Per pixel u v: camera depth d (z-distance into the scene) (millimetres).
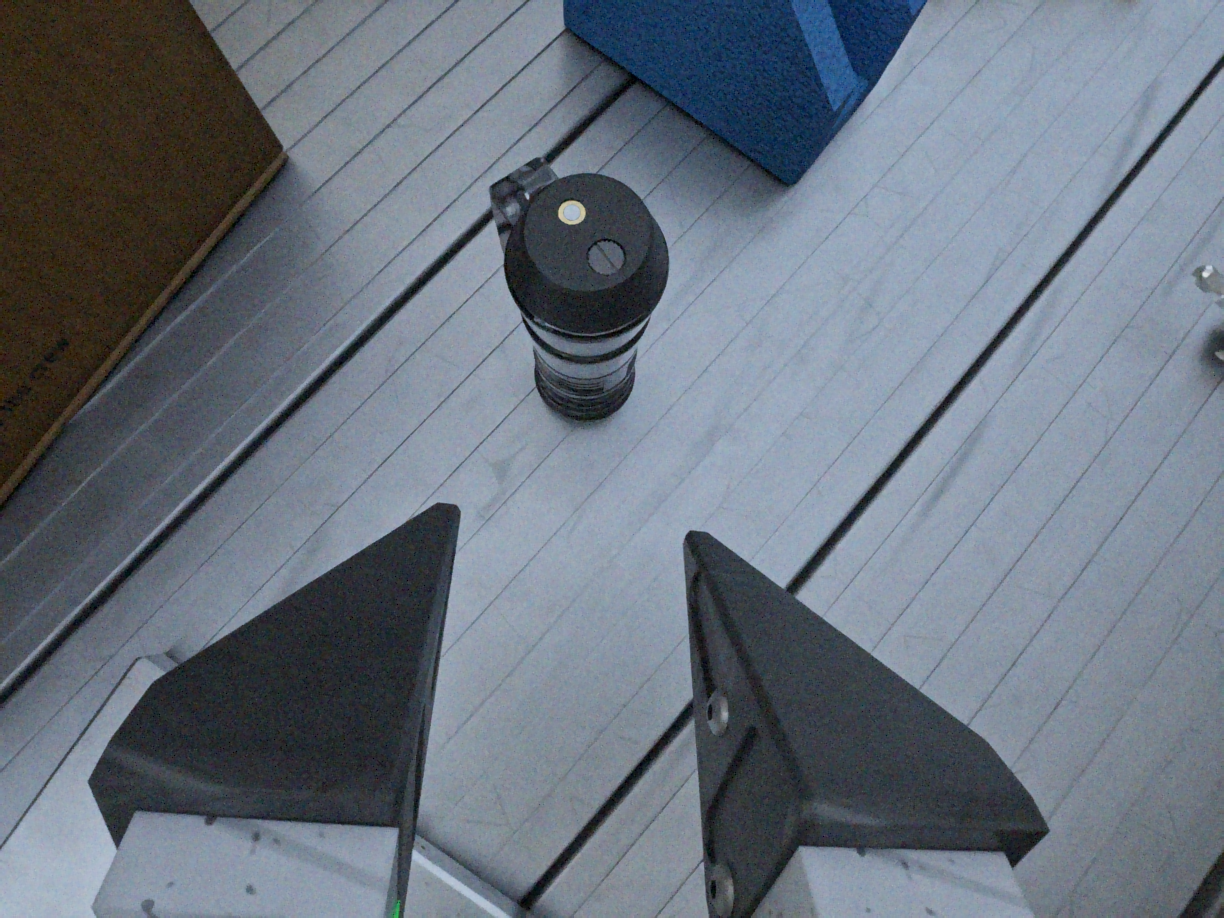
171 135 196
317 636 81
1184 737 219
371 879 61
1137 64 262
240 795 61
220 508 222
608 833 210
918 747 80
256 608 217
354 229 239
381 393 230
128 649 214
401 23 254
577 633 220
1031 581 227
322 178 241
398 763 66
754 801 82
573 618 220
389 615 87
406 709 73
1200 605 227
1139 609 226
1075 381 240
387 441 226
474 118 248
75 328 205
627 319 141
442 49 252
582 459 229
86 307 204
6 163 160
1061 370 240
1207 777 219
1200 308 246
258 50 249
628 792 213
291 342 231
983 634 224
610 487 228
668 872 209
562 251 133
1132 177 257
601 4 230
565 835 209
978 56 259
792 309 240
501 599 220
